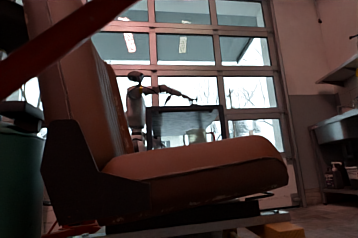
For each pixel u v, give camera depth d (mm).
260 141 603
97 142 536
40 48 205
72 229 1340
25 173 799
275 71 2484
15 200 756
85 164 486
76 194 471
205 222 559
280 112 2381
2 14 811
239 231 1505
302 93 2554
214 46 2417
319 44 2742
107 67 1003
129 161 535
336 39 2562
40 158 883
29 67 205
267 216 587
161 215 546
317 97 2578
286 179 587
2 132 751
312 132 2358
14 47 930
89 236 512
